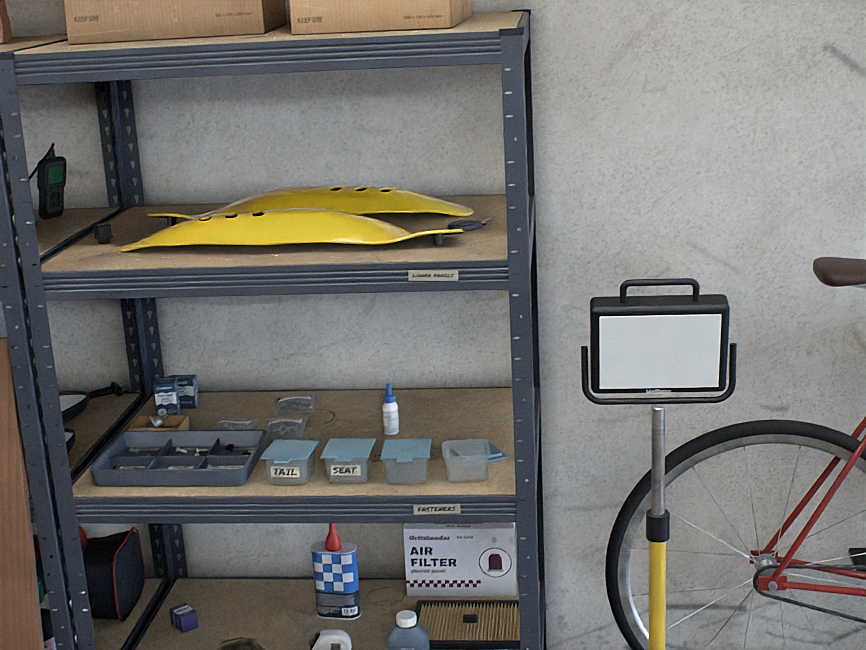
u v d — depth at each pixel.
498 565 2.880
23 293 2.273
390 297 2.833
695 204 2.709
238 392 2.900
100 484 2.406
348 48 2.080
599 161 2.702
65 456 2.343
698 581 2.963
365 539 3.012
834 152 2.649
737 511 2.903
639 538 2.945
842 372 2.785
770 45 2.599
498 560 2.877
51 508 2.378
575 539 2.961
